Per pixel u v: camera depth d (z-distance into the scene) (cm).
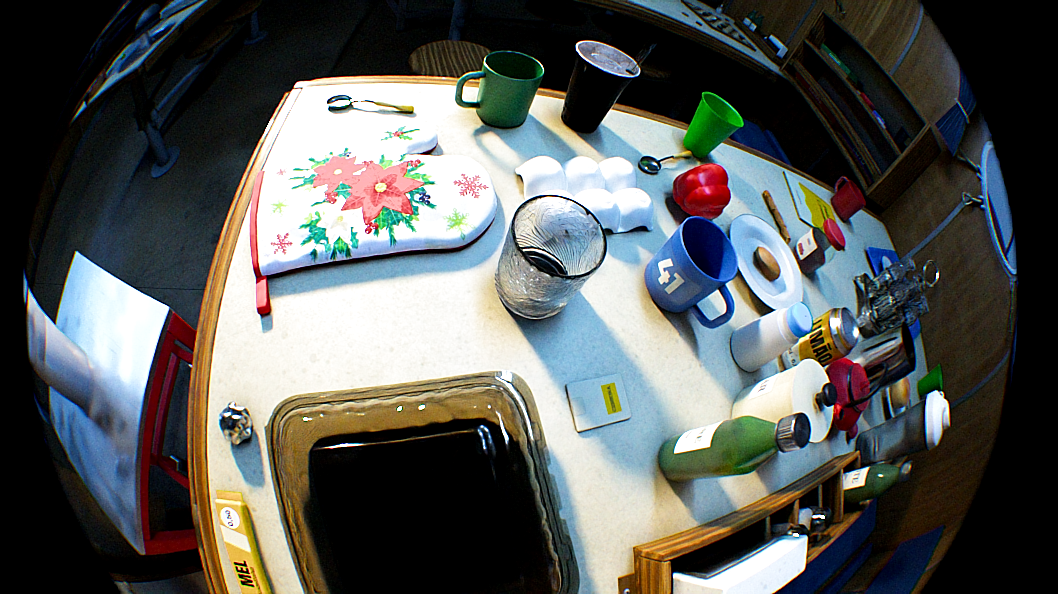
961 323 48.3
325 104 45.2
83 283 24.9
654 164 53.9
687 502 33.6
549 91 56.4
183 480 56.5
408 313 35.8
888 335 39.6
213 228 106.8
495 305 38.2
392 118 46.2
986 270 31.8
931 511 37.5
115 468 18.7
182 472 70.4
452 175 41.0
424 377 33.6
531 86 43.5
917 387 57.4
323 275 35.2
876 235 79.1
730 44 110.0
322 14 183.8
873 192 79.9
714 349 42.4
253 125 130.3
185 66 141.0
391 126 45.5
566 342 38.3
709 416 38.4
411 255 38.4
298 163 37.8
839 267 60.4
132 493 18.8
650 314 42.2
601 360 38.4
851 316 35.9
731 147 64.7
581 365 37.7
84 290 24.7
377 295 35.8
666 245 39.3
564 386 36.3
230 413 24.7
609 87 44.1
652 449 35.4
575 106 49.0
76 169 81.7
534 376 36.1
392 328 34.8
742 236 50.3
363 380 32.1
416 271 37.8
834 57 82.7
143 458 23.4
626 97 195.5
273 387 29.4
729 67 168.8
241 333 30.3
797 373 31.1
